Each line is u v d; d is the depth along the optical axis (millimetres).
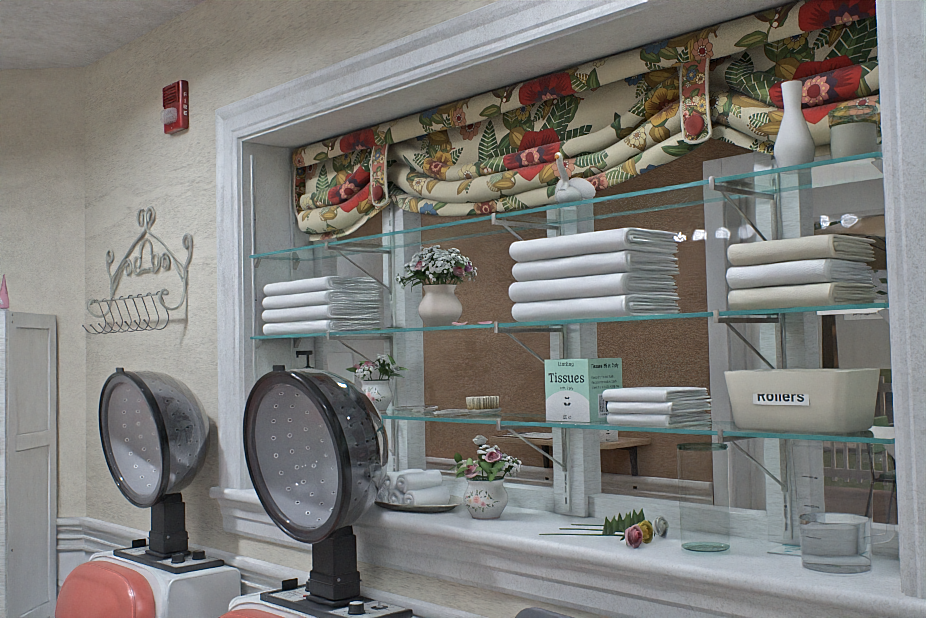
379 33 2375
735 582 1609
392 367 2489
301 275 2942
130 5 3020
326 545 2251
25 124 3633
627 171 2034
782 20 1778
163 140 3174
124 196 3374
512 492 2365
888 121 1470
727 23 1865
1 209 3620
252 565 2691
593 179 2111
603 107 2123
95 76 3565
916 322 1431
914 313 1434
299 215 2883
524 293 2047
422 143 2556
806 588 1522
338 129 2708
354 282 2631
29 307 3599
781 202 1853
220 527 2872
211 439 2919
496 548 2020
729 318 1724
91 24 3182
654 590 1748
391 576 2306
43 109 3633
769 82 1808
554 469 2248
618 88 2100
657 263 1952
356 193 2734
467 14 2119
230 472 2806
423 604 2194
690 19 1870
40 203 3617
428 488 2362
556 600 1923
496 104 2301
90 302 3359
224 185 2858
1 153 3630
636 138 2021
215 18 2947
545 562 1928
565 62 2130
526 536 1972
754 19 1820
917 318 1430
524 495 2337
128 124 3362
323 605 2233
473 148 2410
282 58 2680
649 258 1926
